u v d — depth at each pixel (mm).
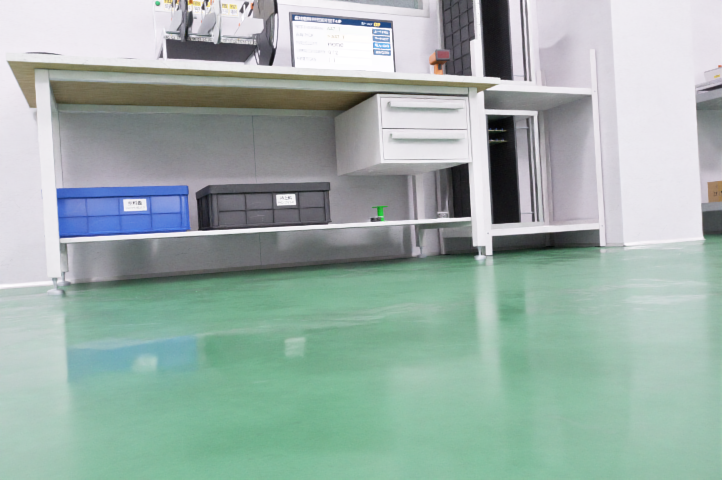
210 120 2843
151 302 1539
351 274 2149
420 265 2444
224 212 2327
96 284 2439
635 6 3127
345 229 3092
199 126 2824
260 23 2336
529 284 1437
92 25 2656
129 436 465
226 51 2627
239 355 765
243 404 537
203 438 450
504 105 3314
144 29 2738
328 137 3065
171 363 739
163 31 2351
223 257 2857
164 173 2761
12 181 2531
